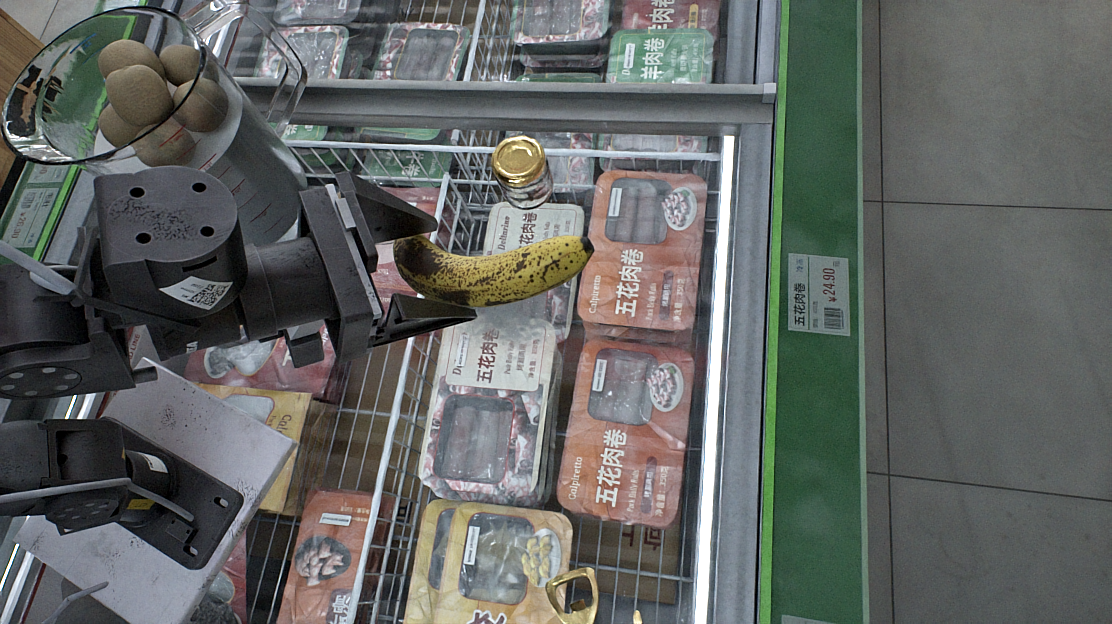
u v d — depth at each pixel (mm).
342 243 460
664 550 942
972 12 1727
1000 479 1355
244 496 684
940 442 1394
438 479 815
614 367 880
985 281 1492
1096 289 1453
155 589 665
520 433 820
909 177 1601
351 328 449
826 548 606
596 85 786
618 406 888
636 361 879
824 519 614
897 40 1732
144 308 382
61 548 694
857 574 598
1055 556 1298
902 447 1401
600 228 898
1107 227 1494
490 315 726
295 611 853
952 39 1709
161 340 418
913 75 1691
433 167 1087
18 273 389
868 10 1775
